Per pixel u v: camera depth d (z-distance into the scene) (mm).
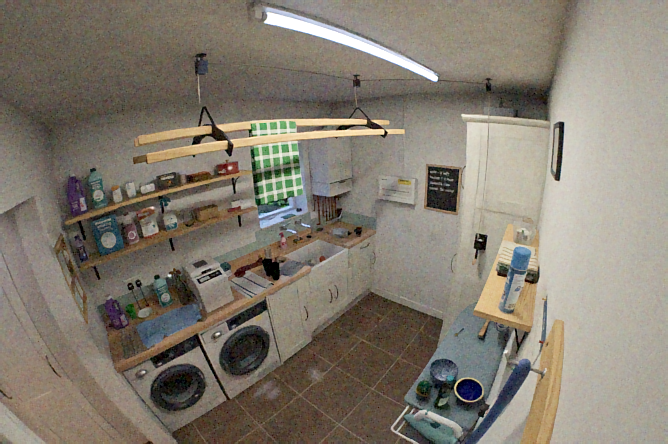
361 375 2144
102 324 1352
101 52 445
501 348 1253
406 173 2576
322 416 1754
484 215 1625
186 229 1749
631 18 77
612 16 111
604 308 170
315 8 542
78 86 593
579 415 123
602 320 165
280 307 2145
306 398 1925
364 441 1523
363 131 1295
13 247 605
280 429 1631
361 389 1995
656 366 54
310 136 1034
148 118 1525
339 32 702
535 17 413
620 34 109
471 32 640
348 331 2717
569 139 538
